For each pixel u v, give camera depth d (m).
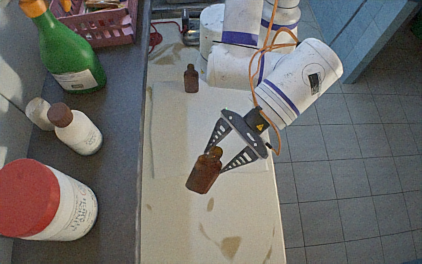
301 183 1.685
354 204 1.617
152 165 0.913
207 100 1.013
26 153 0.374
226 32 0.515
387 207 1.599
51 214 0.224
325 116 1.879
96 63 0.367
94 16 0.373
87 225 0.304
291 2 0.678
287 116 0.434
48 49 0.309
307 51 0.404
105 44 0.443
